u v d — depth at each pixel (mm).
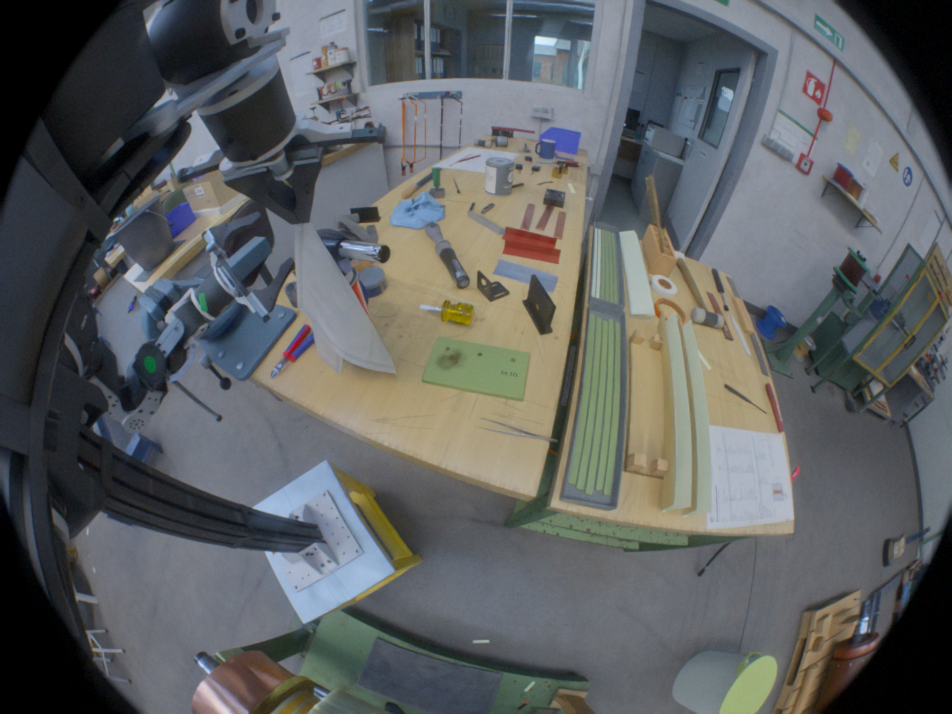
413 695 488
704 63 1457
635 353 544
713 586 743
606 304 624
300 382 437
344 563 535
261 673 218
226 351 455
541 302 498
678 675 484
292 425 1233
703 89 1613
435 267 632
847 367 1190
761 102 753
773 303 1711
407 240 705
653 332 599
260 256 538
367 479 1111
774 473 368
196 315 288
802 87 466
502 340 506
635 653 620
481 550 955
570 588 848
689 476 340
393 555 811
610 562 902
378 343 360
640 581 832
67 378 73
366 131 151
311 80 1501
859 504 663
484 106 1538
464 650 690
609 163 1582
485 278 533
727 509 345
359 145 1588
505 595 840
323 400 420
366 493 955
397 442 386
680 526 342
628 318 623
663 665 548
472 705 473
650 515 360
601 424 454
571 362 978
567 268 647
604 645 670
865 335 828
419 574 882
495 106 1520
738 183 1251
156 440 1028
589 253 785
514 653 681
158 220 649
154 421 1100
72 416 70
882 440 891
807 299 1477
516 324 530
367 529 613
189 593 571
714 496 364
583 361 525
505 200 876
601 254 781
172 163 2421
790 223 1195
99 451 103
